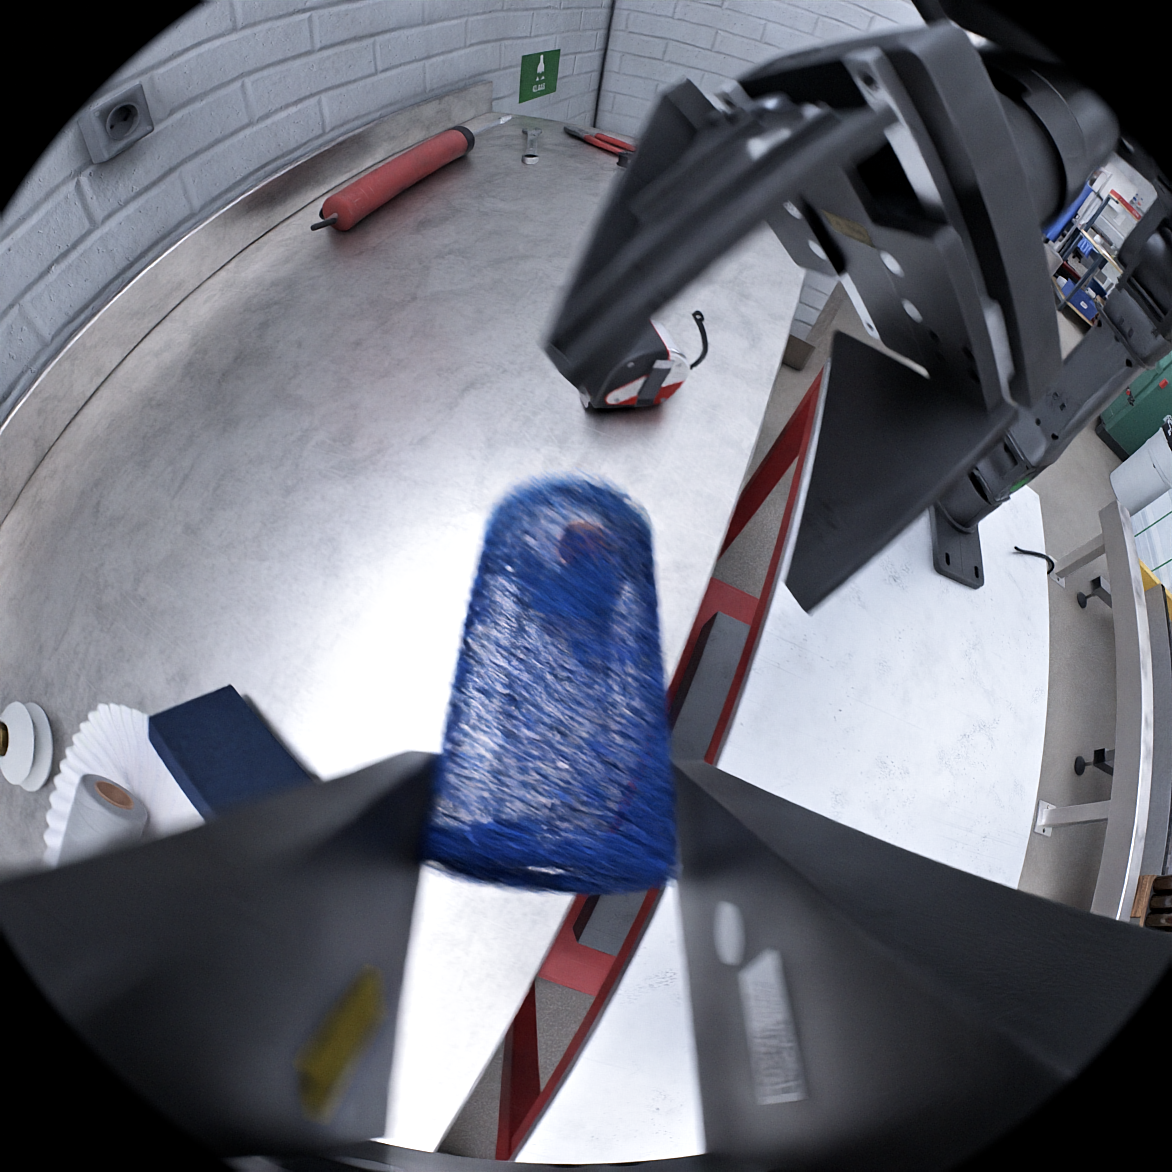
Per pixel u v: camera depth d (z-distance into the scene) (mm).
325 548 348
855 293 136
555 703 78
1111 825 853
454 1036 226
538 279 500
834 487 127
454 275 491
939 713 396
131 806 220
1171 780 994
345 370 419
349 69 442
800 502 466
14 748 200
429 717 313
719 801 65
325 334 437
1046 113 51
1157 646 1333
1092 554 1421
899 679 405
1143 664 984
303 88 405
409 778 73
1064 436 302
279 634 318
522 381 433
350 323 446
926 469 109
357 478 375
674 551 383
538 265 512
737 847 55
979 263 76
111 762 245
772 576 460
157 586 314
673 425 433
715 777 80
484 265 503
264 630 317
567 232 551
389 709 311
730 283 545
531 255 520
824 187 89
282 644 316
